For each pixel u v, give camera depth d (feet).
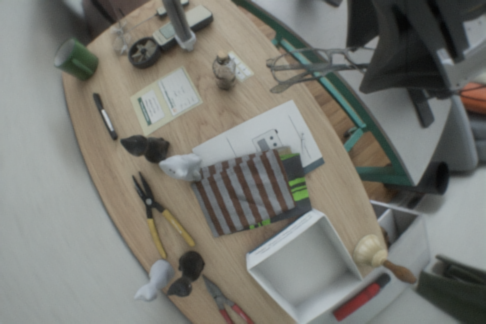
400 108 1.098
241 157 1.069
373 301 1.525
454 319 0.575
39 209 0.594
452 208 1.841
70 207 0.826
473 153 1.646
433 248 1.674
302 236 1.082
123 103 1.109
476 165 1.783
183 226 1.093
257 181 1.050
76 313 0.460
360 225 1.093
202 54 1.117
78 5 1.977
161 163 0.727
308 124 1.107
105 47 1.121
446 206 2.007
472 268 0.676
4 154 0.460
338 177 1.100
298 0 1.116
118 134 1.105
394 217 2.170
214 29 1.121
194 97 1.105
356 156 3.602
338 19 1.113
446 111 1.101
